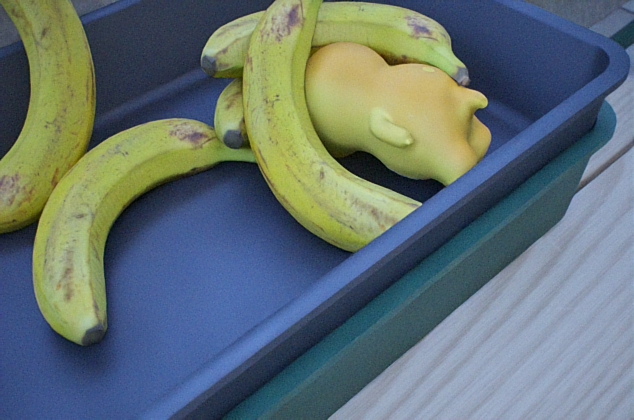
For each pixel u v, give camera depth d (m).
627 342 0.345
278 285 0.337
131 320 0.328
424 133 0.348
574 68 0.377
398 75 0.361
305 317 0.250
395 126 0.345
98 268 0.330
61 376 0.308
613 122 0.367
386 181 0.386
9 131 0.409
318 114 0.371
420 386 0.335
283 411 0.282
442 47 0.379
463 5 0.425
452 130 0.349
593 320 0.356
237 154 0.396
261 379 0.264
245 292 0.336
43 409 0.297
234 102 0.384
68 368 0.311
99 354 0.315
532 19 0.389
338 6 0.410
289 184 0.347
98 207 0.349
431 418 0.323
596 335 0.349
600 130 0.363
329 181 0.342
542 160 0.342
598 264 0.382
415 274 0.301
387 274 0.291
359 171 0.394
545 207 0.369
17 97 0.406
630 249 0.388
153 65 0.453
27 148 0.370
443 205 0.285
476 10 0.418
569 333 0.351
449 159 0.347
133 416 0.225
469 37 0.428
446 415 0.323
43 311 0.315
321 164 0.347
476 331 0.356
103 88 0.436
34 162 0.368
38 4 0.380
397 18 0.396
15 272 0.355
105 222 0.352
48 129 0.373
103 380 0.305
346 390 0.316
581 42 0.369
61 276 0.314
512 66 0.409
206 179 0.398
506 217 0.322
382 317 0.286
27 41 0.384
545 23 0.383
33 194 0.367
